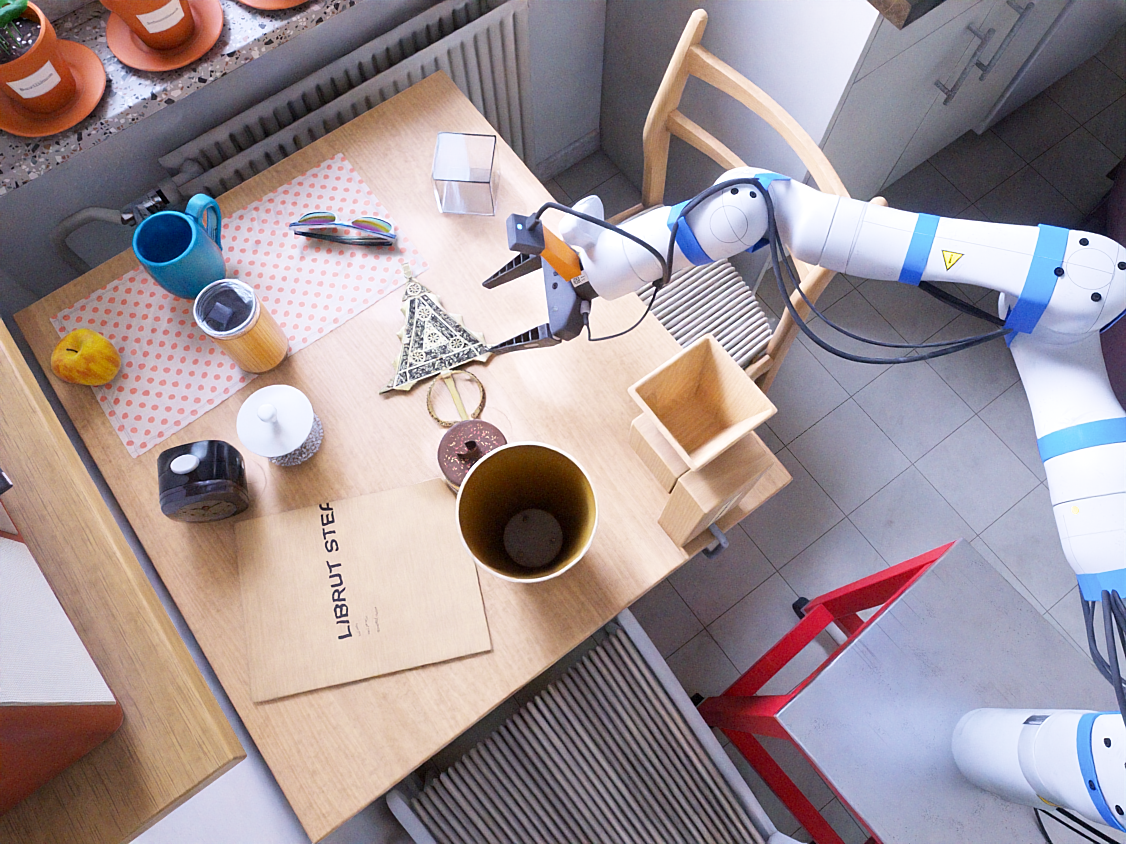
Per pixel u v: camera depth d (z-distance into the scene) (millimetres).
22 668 364
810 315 1886
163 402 1028
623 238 849
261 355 993
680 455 718
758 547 1709
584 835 1147
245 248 1101
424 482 977
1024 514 1730
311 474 997
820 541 1713
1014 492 1746
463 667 922
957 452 1776
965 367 1841
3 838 416
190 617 942
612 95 1827
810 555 1703
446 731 900
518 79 1457
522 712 1195
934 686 942
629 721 1189
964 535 1716
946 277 735
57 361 977
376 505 980
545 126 1840
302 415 948
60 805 421
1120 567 662
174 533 974
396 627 933
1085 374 744
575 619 939
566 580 954
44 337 1060
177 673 442
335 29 1275
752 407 749
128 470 1000
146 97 989
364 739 898
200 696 440
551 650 928
